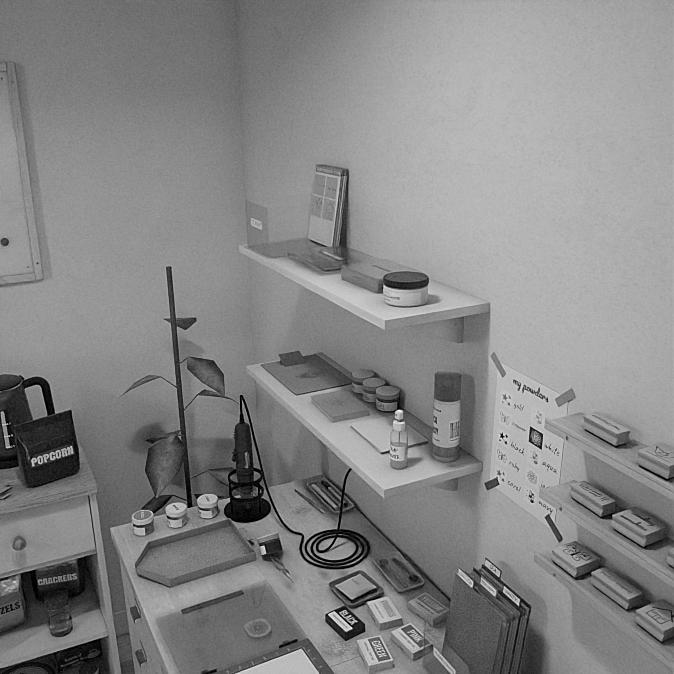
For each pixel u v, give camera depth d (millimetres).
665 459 992
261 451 2692
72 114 2136
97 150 2193
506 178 1272
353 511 1994
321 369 1943
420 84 1454
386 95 1571
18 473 2009
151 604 1646
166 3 2166
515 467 1372
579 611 1274
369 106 1640
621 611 1104
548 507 1305
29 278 2189
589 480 1204
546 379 1260
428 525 1695
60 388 2334
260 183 2294
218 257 2449
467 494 1531
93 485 1949
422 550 1738
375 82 1602
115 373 2400
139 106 2212
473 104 1319
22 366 2264
